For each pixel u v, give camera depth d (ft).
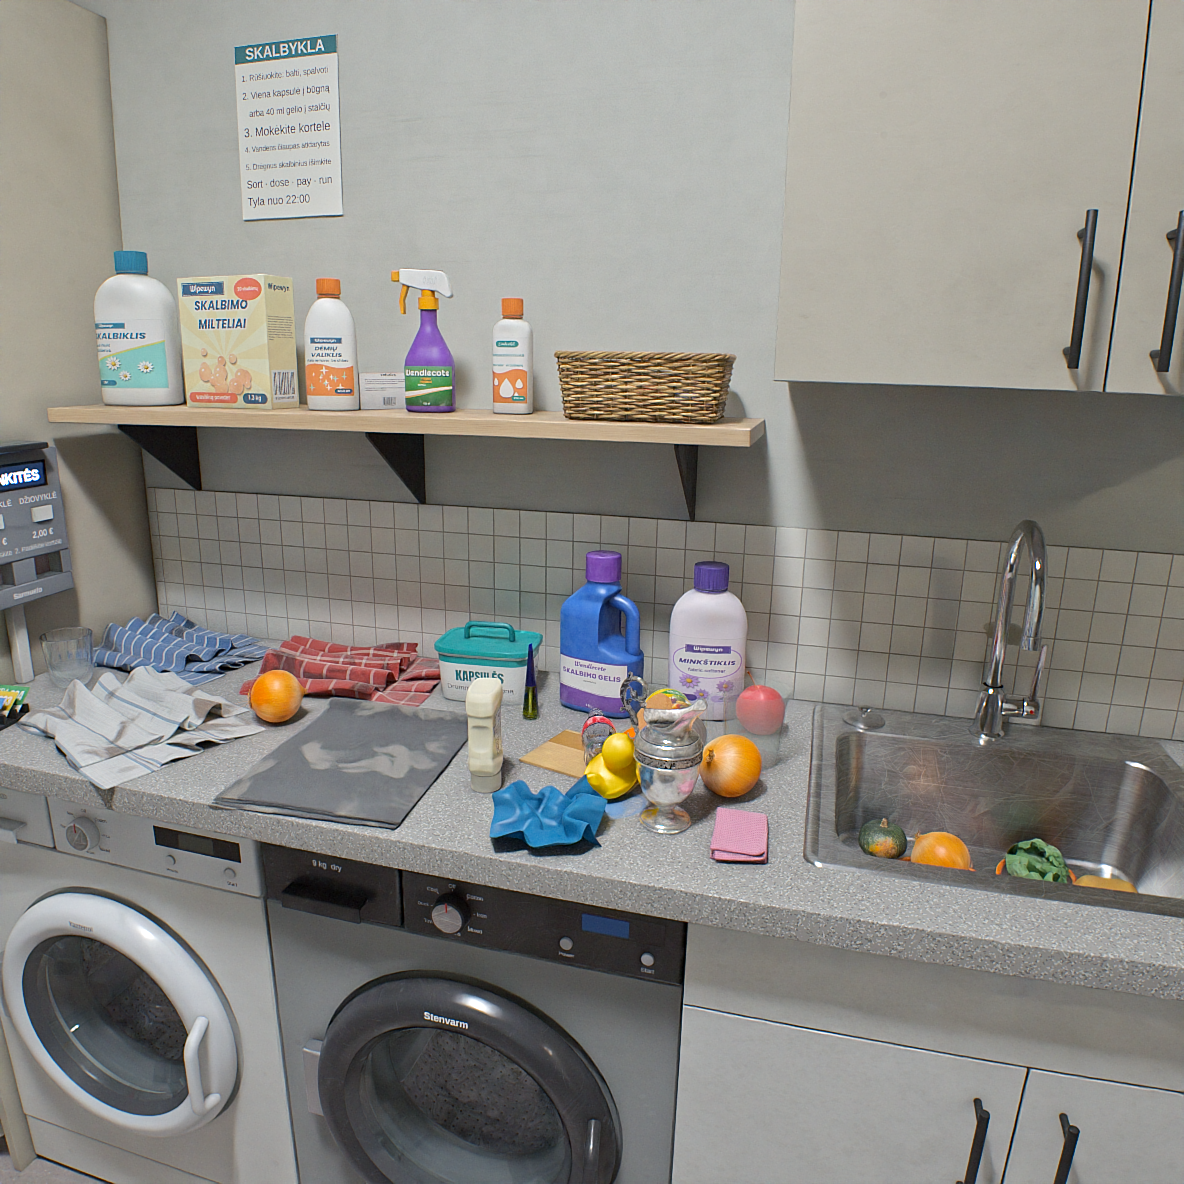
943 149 3.130
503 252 4.760
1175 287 2.911
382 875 3.732
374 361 5.126
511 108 4.558
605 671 4.534
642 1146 3.733
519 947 3.626
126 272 4.865
